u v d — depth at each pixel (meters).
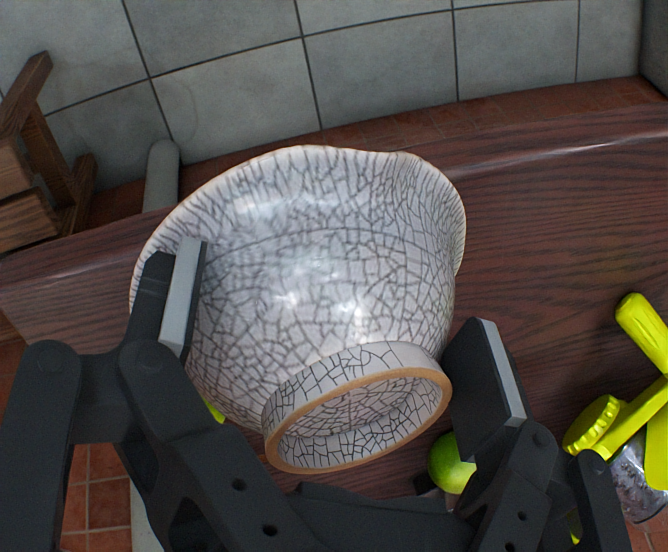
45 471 0.080
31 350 0.094
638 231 0.349
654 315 0.378
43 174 0.910
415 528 0.101
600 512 0.120
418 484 0.543
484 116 1.119
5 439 0.080
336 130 1.160
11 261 0.304
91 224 1.093
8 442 0.080
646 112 0.303
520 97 1.153
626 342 0.451
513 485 0.110
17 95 0.781
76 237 0.306
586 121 0.303
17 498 0.074
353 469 0.512
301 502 0.097
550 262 0.354
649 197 0.327
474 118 1.119
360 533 0.096
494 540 0.098
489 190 0.301
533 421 0.135
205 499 0.085
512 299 0.374
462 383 0.159
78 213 0.966
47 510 0.075
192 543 0.105
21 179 0.659
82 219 0.981
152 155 1.083
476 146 0.300
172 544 0.102
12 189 0.665
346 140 1.129
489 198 0.306
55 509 0.076
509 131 0.306
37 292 0.293
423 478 0.541
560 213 0.324
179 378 0.105
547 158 0.292
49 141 0.882
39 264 0.296
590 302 0.396
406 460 0.519
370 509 0.101
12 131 0.743
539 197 0.311
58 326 0.315
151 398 0.099
